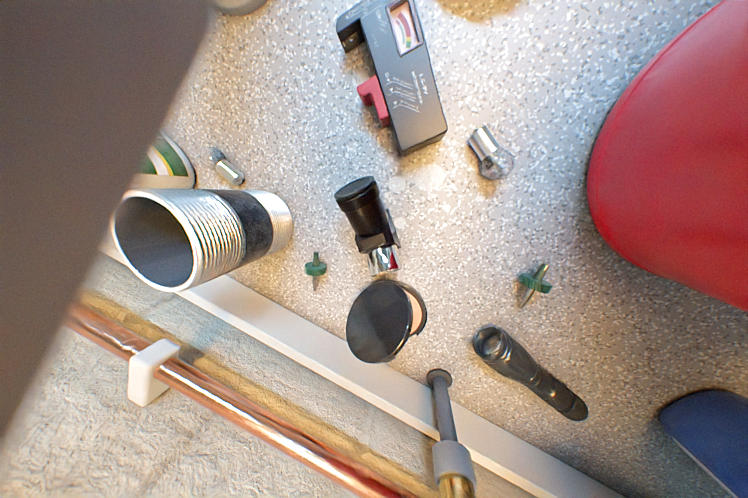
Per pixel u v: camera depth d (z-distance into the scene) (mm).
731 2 110
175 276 160
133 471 126
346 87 188
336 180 214
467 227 203
